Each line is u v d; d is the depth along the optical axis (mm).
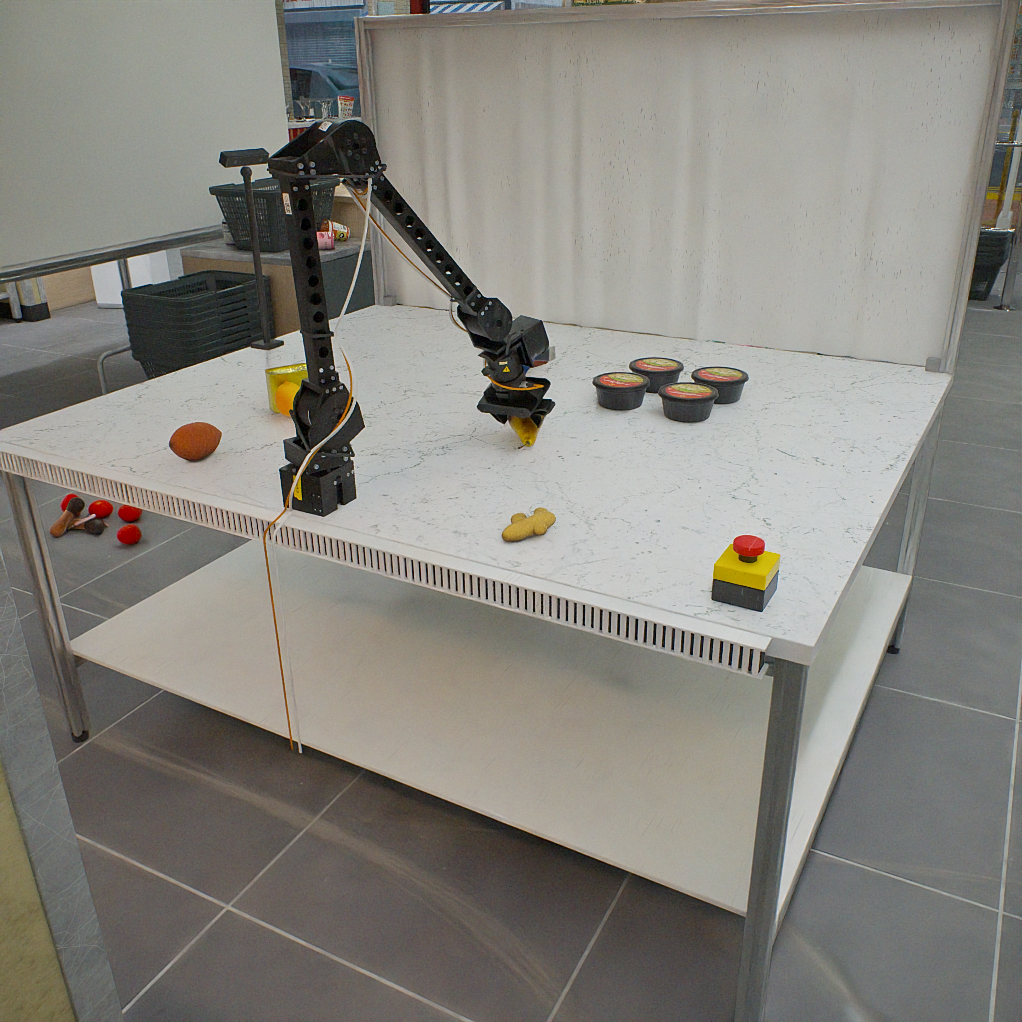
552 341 2466
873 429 1841
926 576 2825
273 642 2123
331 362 1481
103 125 3770
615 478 1641
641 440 1805
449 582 1380
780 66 2134
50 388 4648
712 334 2445
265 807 1979
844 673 1983
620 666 2018
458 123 2576
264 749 2149
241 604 2276
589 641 2108
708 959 1627
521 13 2337
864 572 2374
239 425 1915
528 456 1740
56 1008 851
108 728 2228
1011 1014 1525
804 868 1808
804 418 1904
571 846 1561
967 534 3071
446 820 1937
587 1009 1544
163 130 4027
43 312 5941
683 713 1869
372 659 2056
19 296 5870
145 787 2040
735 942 1658
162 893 1776
